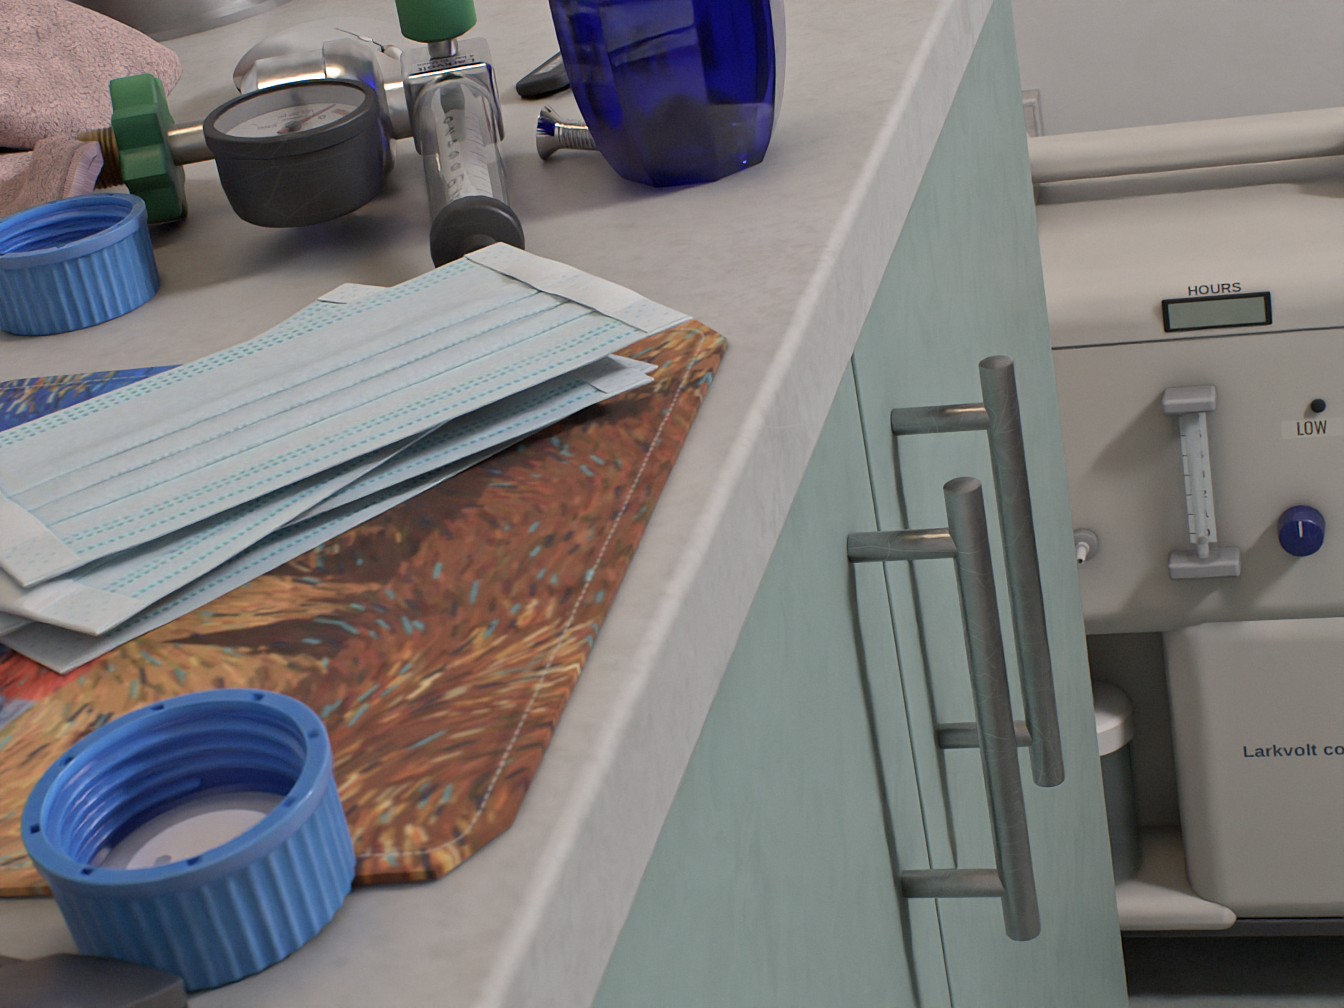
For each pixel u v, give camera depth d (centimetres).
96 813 45.0
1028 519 87.1
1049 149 162.4
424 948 42.4
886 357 86.4
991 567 77.9
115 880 41.1
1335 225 153.0
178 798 46.1
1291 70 187.8
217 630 54.3
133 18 109.3
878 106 80.9
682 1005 58.2
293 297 74.2
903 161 80.4
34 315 74.9
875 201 75.5
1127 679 174.3
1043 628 89.0
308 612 54.2
